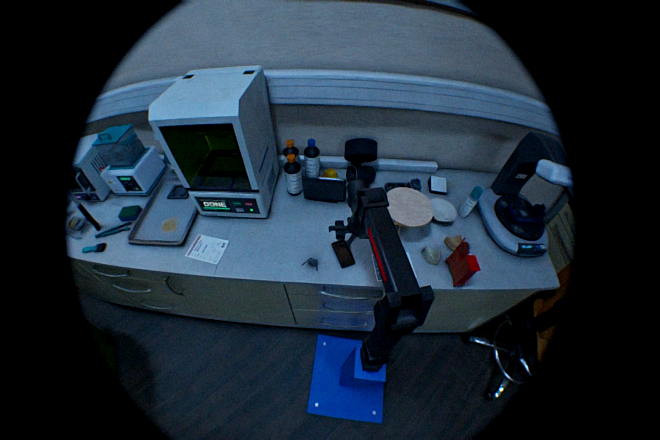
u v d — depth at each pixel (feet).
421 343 4.582
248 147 2.264
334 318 3.835
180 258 2.739
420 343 4.583
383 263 1.382
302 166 3.775
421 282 2.562
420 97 2.750
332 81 2.689
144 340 4.515
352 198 1.956
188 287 3.174
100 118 3.049
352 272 2.640
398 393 4.038
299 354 4.487
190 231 2.989
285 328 4.793
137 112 3.231
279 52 2.613
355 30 2.384
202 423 3.669
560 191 3.886
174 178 3.538
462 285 2.529
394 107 2.888
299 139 3.571
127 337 4.516
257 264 2.701
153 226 3.020
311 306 3.414
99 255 2.735
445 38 2.332
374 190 1.685
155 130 2.072
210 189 2.514
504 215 2.829
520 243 2.643
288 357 4.450
